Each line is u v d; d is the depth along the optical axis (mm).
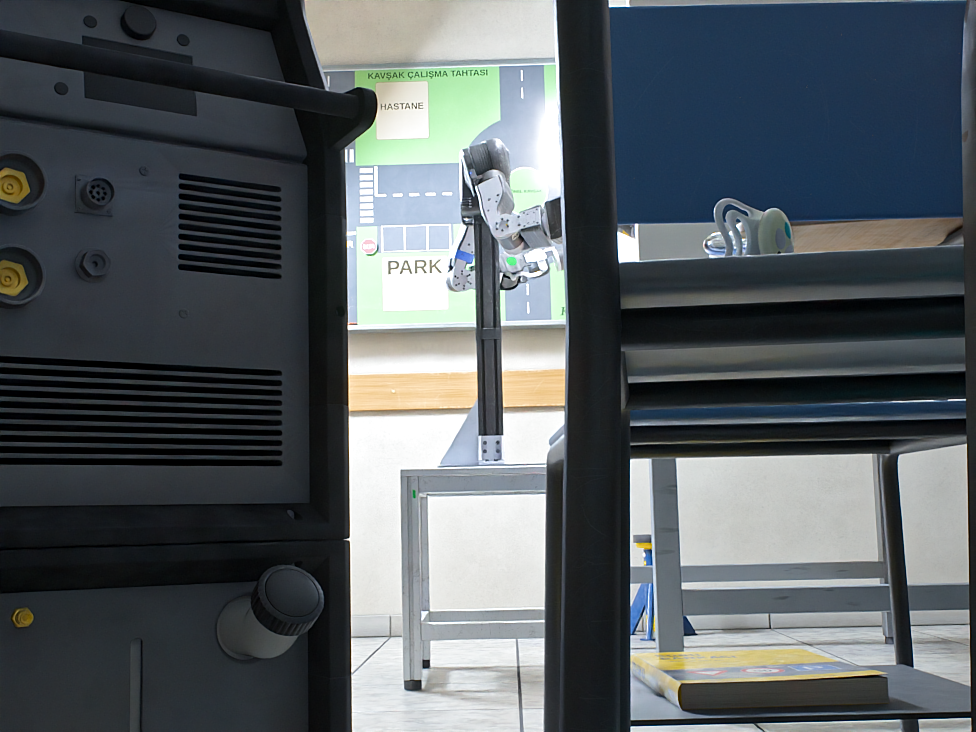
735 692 1161
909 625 1484
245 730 952
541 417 4050
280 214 1014
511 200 2818
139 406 941
